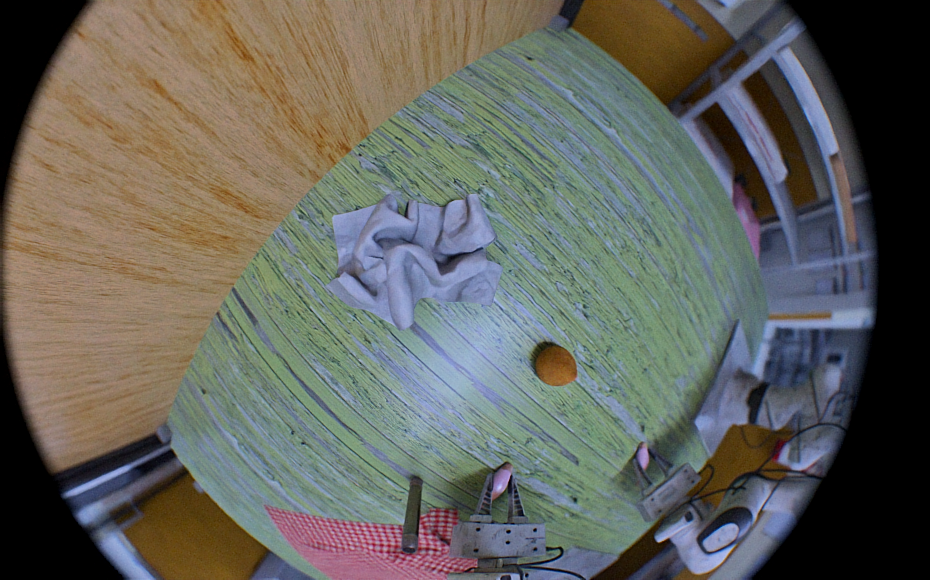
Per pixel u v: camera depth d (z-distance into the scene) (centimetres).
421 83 36.6
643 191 38.1
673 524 12.5
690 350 34.8
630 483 31.5
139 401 20.4
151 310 19.5
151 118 8.7
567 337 35.2
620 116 40.0
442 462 33.0
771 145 24.2
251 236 32.4
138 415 20.3
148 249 15.7
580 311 35.6
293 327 35.0
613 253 36.7
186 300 26.0
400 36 24.3
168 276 20.6
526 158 38.1
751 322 35.2
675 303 35.8
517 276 36.1
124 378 15.9
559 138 38.7
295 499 31.1
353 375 34.4
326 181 37.5
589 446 33.1
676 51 48.9
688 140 40.4
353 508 31.4
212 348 34.2
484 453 33.2
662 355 34.8
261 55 14.0
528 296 35.8
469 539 19.5
